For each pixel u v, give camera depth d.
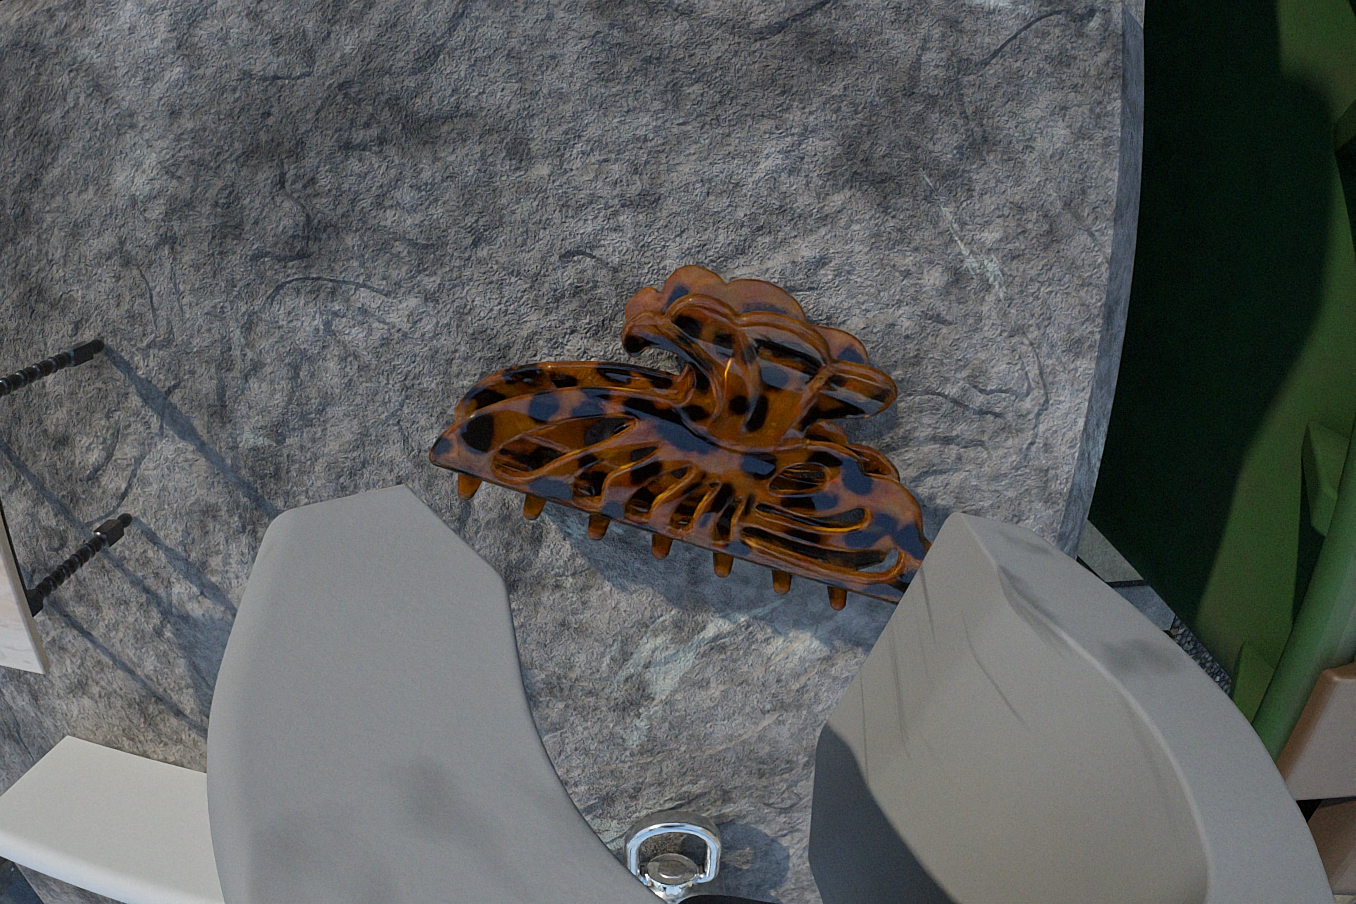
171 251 0.161
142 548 0.191
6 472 0.180
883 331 0.176
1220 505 0.342
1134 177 0.166
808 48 0.151
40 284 0.161
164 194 0.155
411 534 0.080
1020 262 0.170
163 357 0.171
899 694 0.112
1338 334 0.245
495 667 0.062
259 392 0.176
